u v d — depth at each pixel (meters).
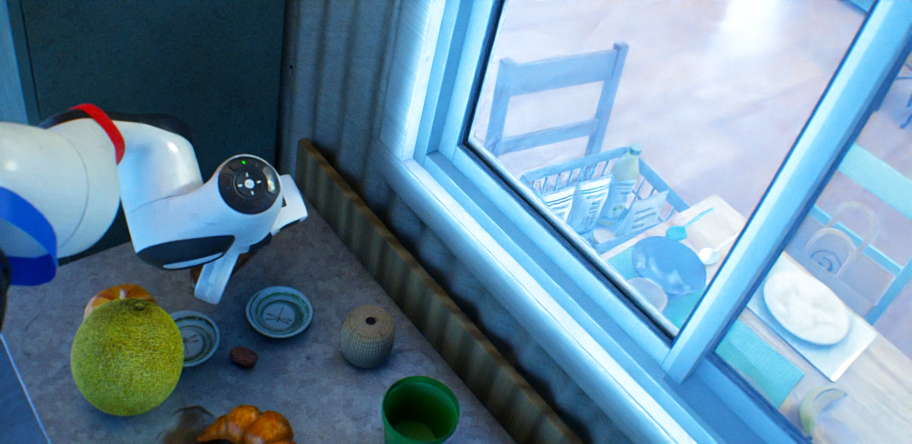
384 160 1.156
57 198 0.585
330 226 1.308
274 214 0.885
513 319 1.074
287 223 1.007
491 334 1.108
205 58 1.202
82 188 0.616
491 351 1.070
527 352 1.049
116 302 0.948
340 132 1.242
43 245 0.565
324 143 1.312
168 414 1.003
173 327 0.970
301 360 1.112
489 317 1.091
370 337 1.081
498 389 1.076
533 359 1.051
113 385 0.906
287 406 1.054
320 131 1.298
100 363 0.900
